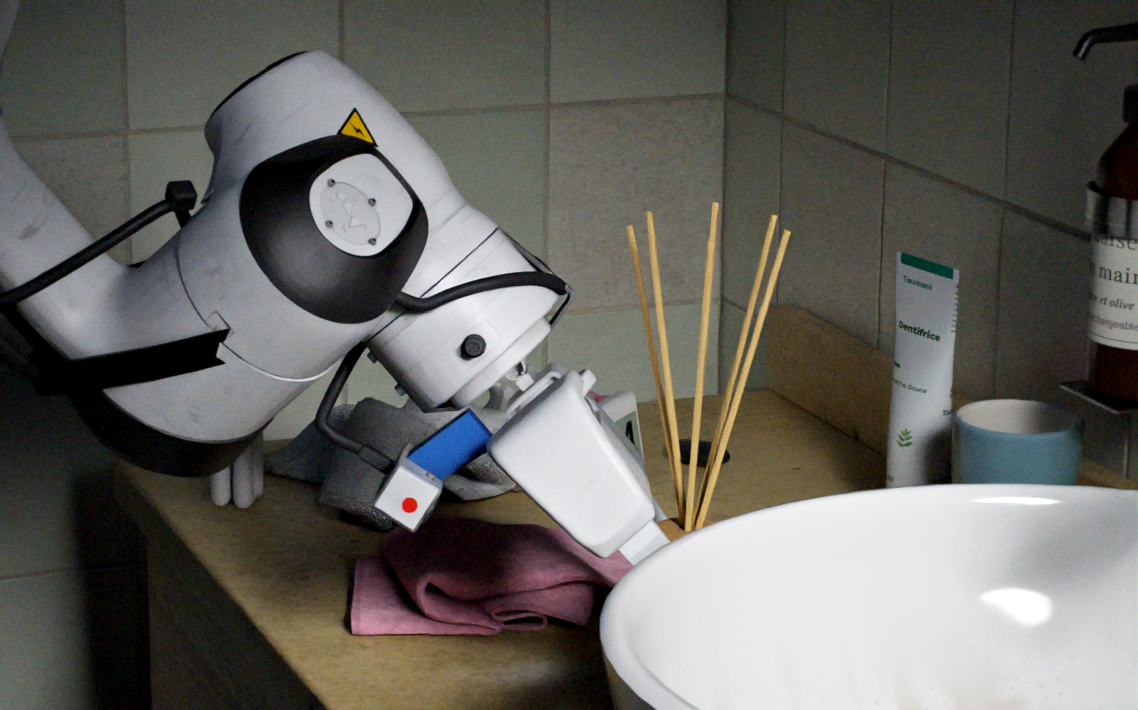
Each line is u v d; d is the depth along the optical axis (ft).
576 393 4.540
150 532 5.954
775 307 6.698
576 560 5.346
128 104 6.439
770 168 6.790
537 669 5.043
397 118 4.738
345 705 4.886
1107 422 5.540
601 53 6.826
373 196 4.508
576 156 6.866
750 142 6.877
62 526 6.620
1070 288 5.620
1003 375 5.884
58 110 6.385
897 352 5.726
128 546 6.690
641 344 7.048
